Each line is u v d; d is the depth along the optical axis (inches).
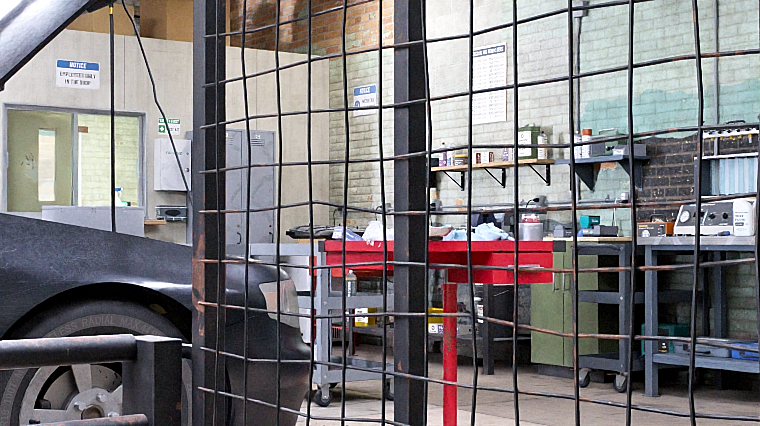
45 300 144.30
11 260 131.06
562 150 331.80
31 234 134.40
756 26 279.29
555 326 305.80
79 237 138.12
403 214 57.51
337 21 426.26
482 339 319.44
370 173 408.23
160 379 71.39
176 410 72.04
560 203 331.07
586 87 324.36
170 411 71.78
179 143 390.52
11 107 366.68
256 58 413.62
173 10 405.16
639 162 307.60
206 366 71.40
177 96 396.52
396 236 58.19
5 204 365.13
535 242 171.62
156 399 71.20
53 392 138.52
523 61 345.30
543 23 338.65
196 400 71.91
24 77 367.63
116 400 141.25
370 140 408.39
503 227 321.96
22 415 132.47
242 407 146.90
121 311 138.64
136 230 291.84
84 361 70.73
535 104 340.93
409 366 57.43
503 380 300.32
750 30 280.67
